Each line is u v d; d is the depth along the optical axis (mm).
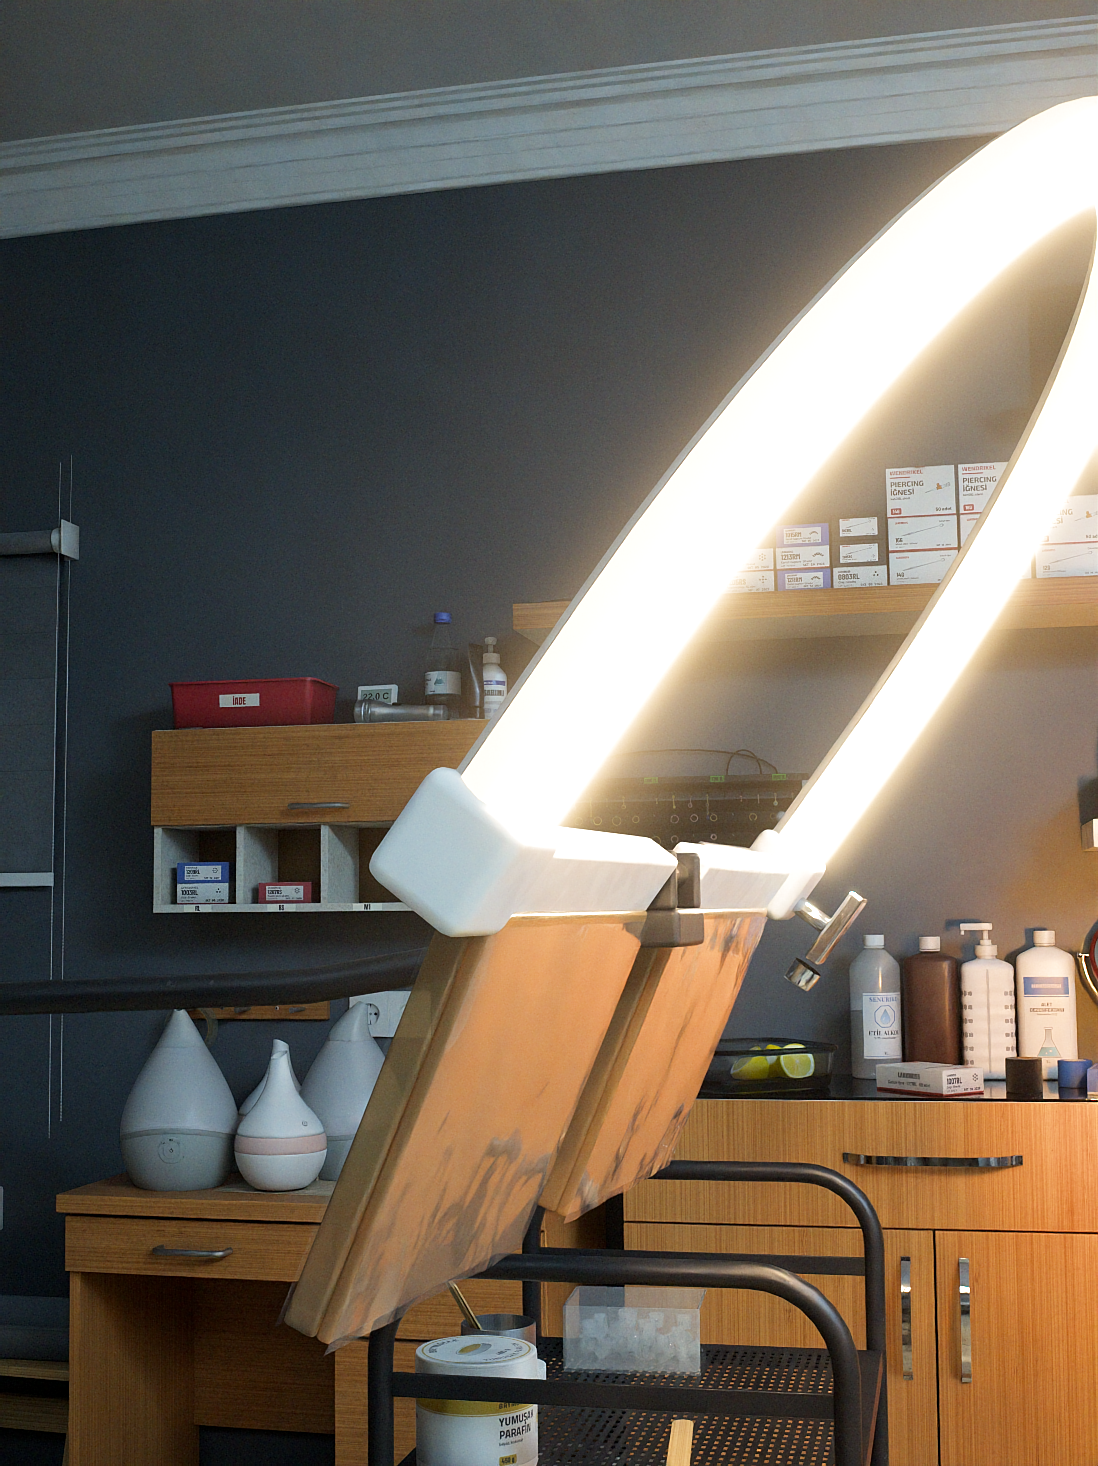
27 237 3468
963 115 3044
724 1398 1259
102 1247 2692
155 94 3168
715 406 3119
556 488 3170
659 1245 2610
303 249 3329
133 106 3215
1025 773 2938
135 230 3415
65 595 3372
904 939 2956
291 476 3289
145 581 3336
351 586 3241
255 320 3337
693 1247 2598
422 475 3231
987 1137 2519
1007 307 3019
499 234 3242
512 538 3180
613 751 3100
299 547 3272
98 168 3387
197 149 3327
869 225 3087
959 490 2794
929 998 2825
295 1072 3175
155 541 3340
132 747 3309
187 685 3120
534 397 3196
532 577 3164
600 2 2862
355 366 3282
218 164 3335
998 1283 2496
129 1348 2871
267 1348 3084
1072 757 2923
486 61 3062
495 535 3188
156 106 3217
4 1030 3313
